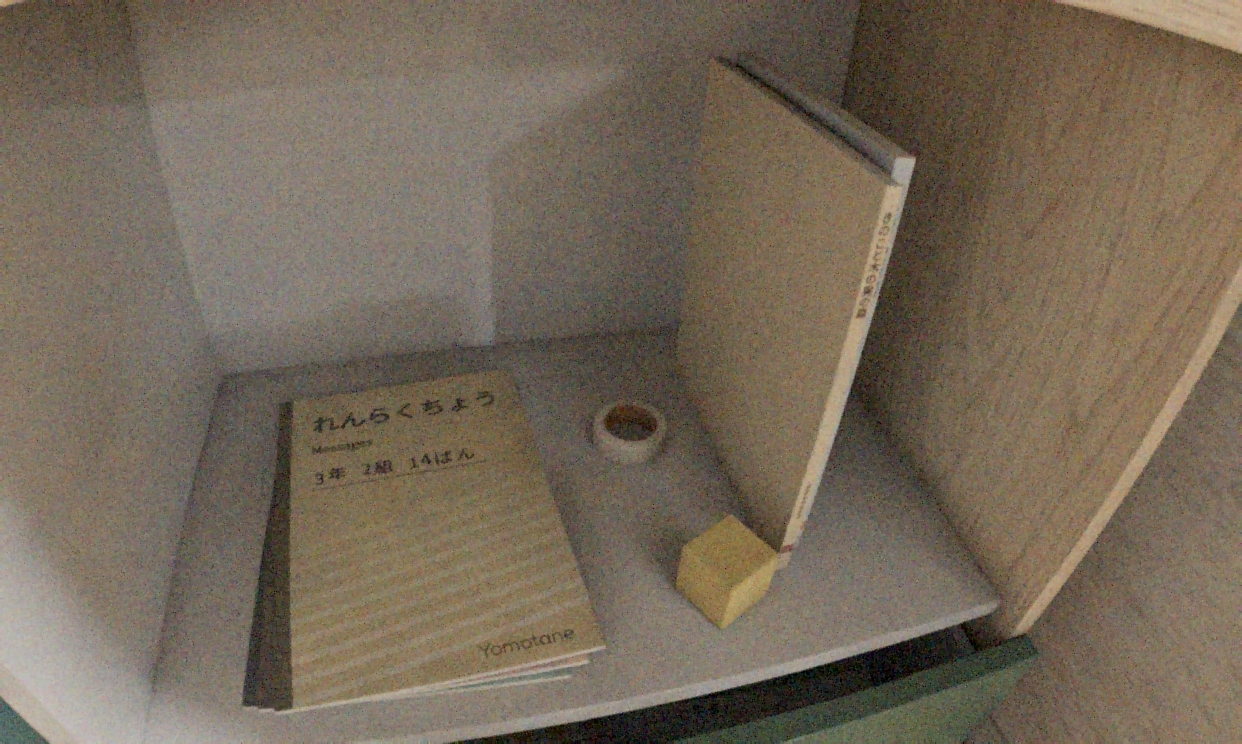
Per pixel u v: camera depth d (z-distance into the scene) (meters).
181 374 0.455
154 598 0.362
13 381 0.247
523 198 0.528
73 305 0.306
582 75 0.480
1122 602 0.514
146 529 0.367
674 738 0.485
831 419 0.358
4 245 0.244
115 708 0.289
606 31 0.464
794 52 0.504
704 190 0.477
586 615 0.388
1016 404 0.397
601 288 0.595
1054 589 0.387
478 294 0.569
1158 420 0.299
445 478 0.462
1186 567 0.450
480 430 0.500
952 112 0.417
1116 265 0.313
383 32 0.427
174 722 0.321
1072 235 0.339
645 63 0.485
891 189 0.280
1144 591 0.491
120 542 0.331
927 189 0.455
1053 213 0.350
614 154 0.524
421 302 0.559
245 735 0.322
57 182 0.291
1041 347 0.372
